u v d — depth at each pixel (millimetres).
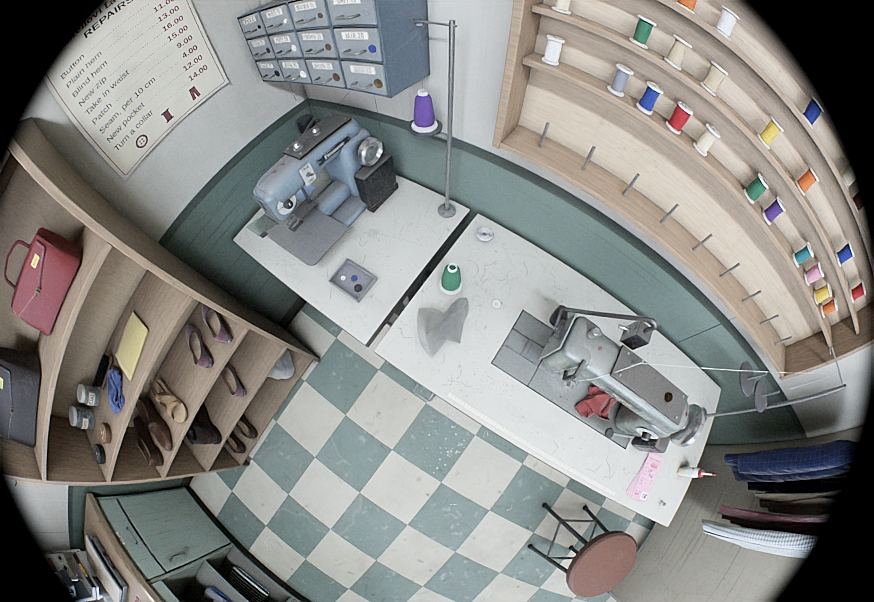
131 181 449
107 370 519
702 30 105
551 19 270
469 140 674
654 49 204
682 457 621
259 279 1210
